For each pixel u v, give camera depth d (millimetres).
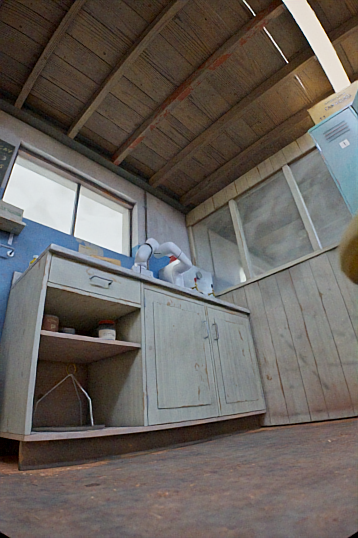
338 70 1742
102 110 2137
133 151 2521
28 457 852
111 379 1428
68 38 1638
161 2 1512
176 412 1315
